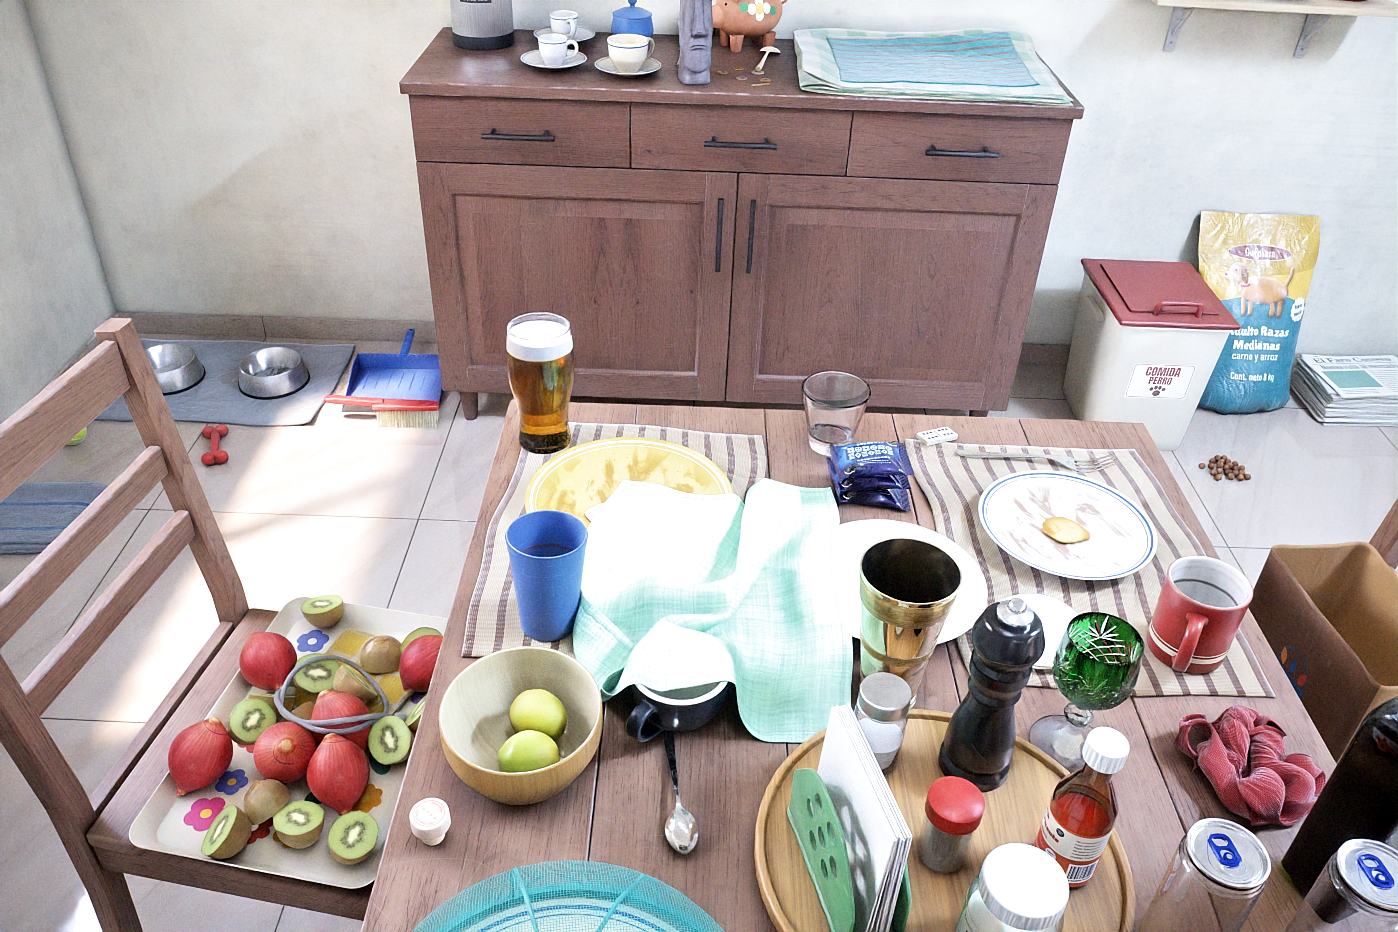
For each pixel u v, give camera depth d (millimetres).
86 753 1884
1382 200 2789
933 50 2472
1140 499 1317
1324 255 2881
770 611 1137
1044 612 1143
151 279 2983
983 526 1235
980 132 2268
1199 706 1053
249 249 2926
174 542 1394
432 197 2372
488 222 2405
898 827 745
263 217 2872
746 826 928
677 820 926
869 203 2363
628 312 2529
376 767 1327
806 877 855
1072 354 2876
